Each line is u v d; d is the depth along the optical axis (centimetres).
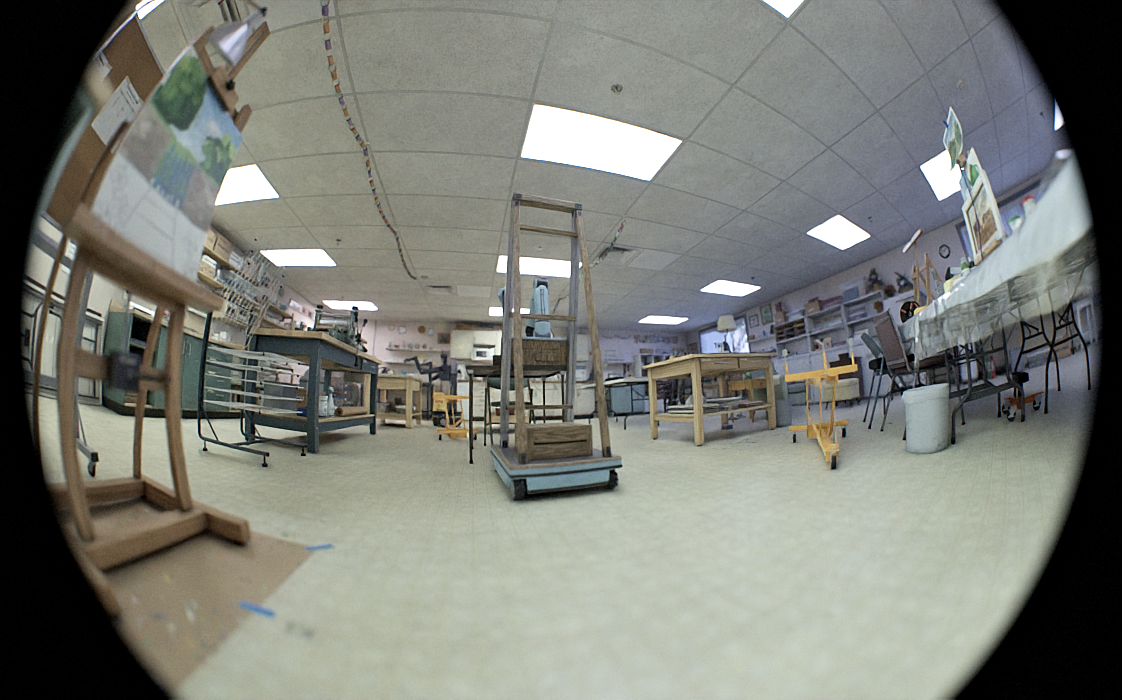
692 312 707.6
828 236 328.5
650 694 23.8
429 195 272.5
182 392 153.9
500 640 38.8
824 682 13.6
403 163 224.5
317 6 77.1
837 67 109.9
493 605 50.5
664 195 284.5
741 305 653.7
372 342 691.1
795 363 510.0
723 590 48.7
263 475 102.0
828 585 36.3
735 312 712.1
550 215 321.8
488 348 764.1
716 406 268.7
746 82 147.3
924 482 54.8
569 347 200.7
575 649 36.8
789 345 561.1
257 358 160.6
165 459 62.3
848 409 299.3
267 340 181.2
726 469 156.6
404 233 335.9
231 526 42.1
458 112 182.2
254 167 176.7
